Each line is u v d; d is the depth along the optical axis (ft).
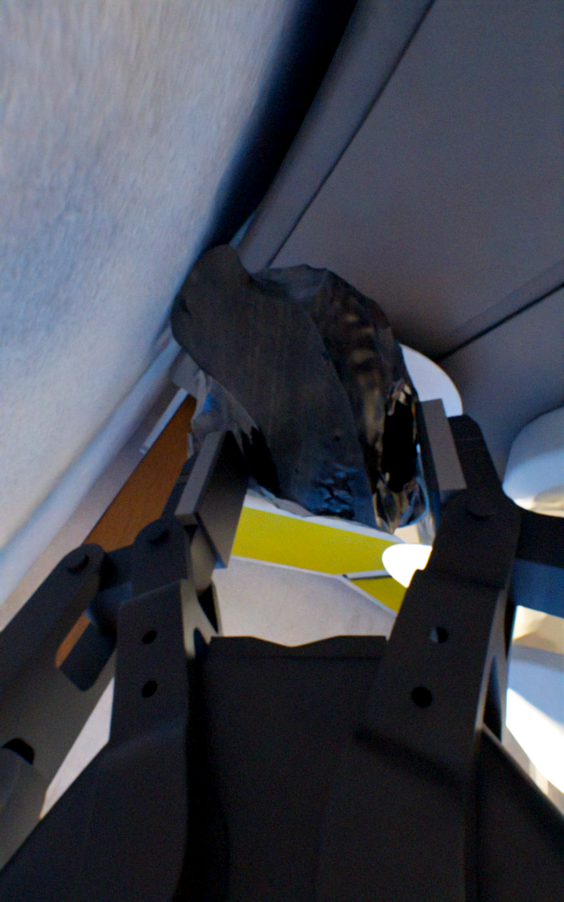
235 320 0.373
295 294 0.360
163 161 0.572
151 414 4.519
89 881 0.190
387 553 1.305
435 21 0.622
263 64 0.759
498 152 0.677
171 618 0.273
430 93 0.661
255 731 0.232
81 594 0.337
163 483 1.644
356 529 2.601
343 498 0.385
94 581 0.347
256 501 2.381
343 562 3.793
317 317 0.349
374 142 0.723
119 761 0.214
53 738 0.321
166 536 0.354
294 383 0.362
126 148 0.461
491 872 0.185
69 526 3.930
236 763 0.224
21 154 0.329
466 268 0.810
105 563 0.358
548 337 0.851
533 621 0.788
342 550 3.364
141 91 0.431
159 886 0.181
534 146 0.662
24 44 0.294
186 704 0.231
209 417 0.522
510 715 0.776
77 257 0.506
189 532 0.375
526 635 0.789
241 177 1.129
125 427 2.886
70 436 1.207
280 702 0.239
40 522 1.970
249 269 1.023
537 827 0.190
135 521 1.567
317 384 0.351
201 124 0.626
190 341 0.415
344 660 0.246
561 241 0.729
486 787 0.197
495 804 0.194
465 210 0.742
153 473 1.640
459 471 0.327
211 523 0.392
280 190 0.856
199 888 0.193
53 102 0.333
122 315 0.863
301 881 0.193
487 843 0.188
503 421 1.051
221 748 0.231
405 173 0.736
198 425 0.540
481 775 0.200
